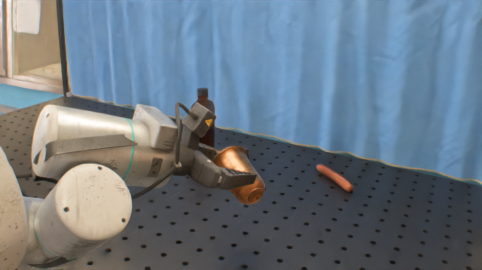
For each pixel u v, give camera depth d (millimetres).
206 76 1456
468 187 1100
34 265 570
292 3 1219
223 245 826
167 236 847
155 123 575
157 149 584
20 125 1433
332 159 1247
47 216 492
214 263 771
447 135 1126
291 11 1229
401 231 886
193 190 1047
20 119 1484
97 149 526
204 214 934
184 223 896
